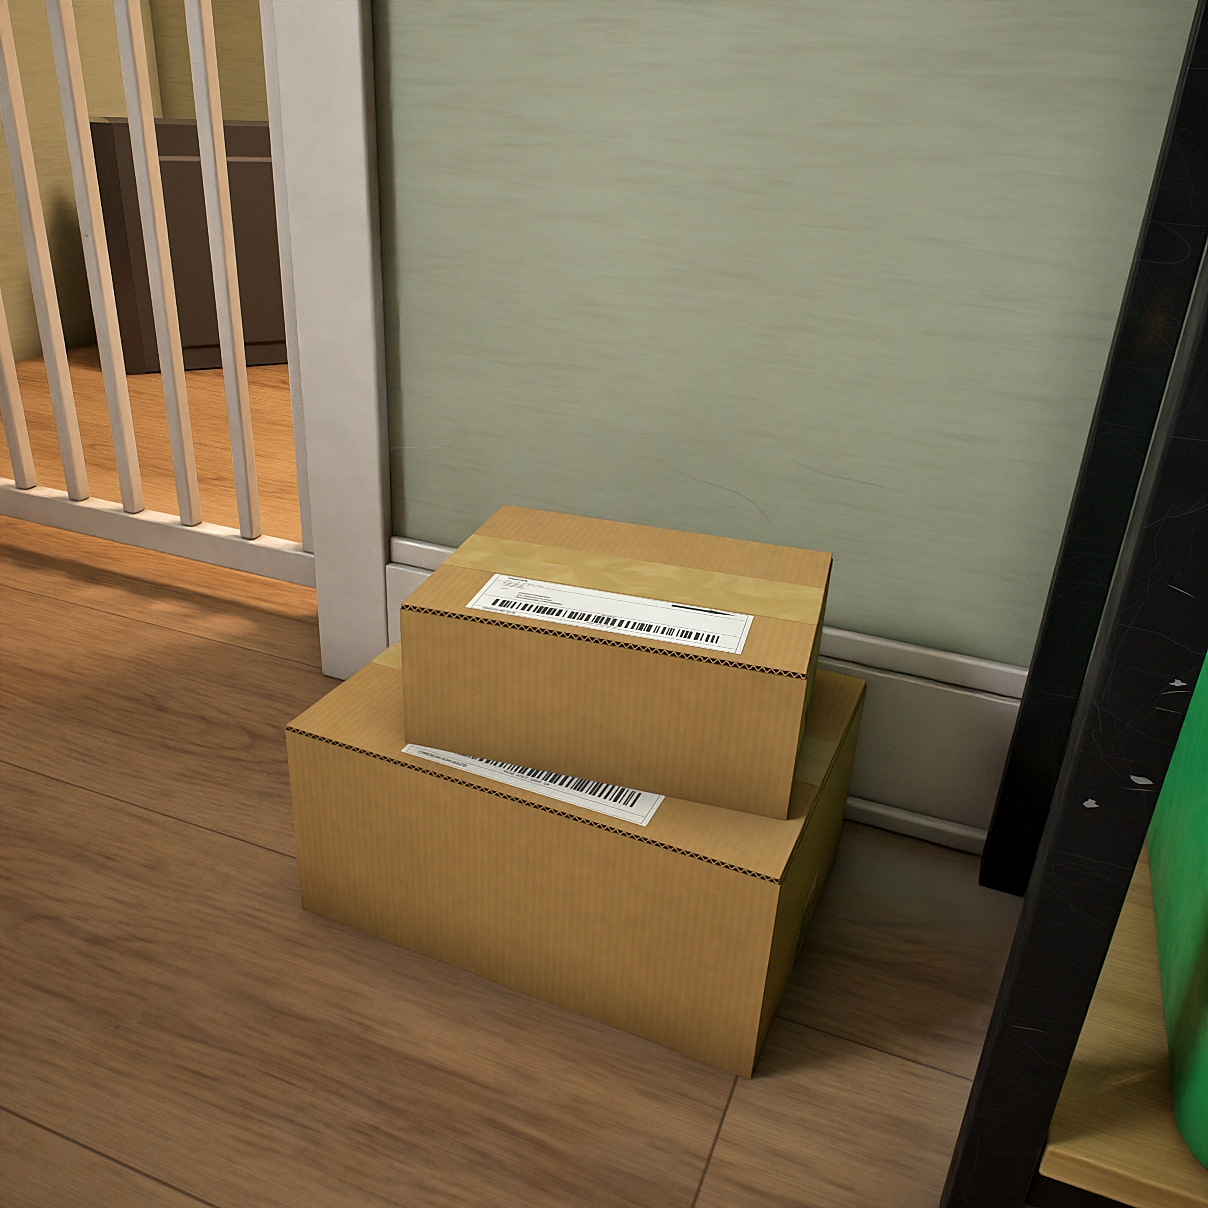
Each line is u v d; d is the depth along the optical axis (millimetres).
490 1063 595
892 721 770
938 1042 622
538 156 722
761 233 687
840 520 742
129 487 1068
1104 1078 494
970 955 686
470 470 838
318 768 638
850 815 801
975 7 598
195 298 1813
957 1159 492
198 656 981
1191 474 337
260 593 1102
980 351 666
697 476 769
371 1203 519
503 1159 543
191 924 679
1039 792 702
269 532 1245
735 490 762
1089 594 641
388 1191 525
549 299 758
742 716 555
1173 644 360
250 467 1009
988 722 743
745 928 553
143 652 983
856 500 732
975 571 721
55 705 898
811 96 646
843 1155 554
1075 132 603
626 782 592
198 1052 593
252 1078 579
